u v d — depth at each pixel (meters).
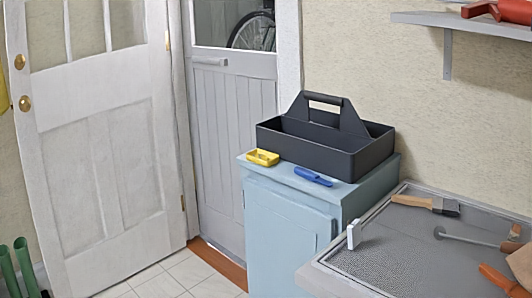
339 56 1.284
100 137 1.868
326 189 1.009
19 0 1.436
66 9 1.632
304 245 1.072
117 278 2.040
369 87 1.225
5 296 1.731
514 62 0.862
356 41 1.223
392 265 0.803
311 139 1.251
